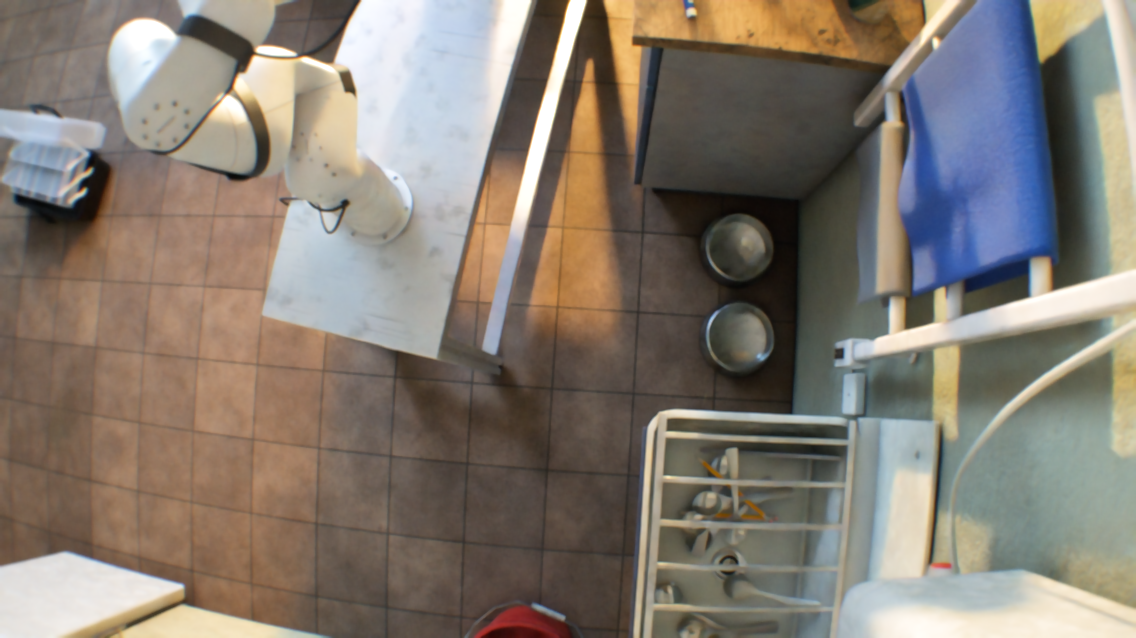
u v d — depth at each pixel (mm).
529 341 1919
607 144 1971
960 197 787
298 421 1897
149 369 1909
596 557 1865
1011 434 792
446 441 1894
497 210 1953
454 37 1224
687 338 1921
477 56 1220
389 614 1847
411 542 1867
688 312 1927
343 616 1845
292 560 1859
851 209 1490
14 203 1962
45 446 1882
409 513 1875
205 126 727
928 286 888
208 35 576
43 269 1939
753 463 1374
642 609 1201
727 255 1934
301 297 1179
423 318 1176
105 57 2011
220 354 1914
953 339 816
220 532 1864
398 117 1209
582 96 1984
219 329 1921
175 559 1854
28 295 1930
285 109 824
